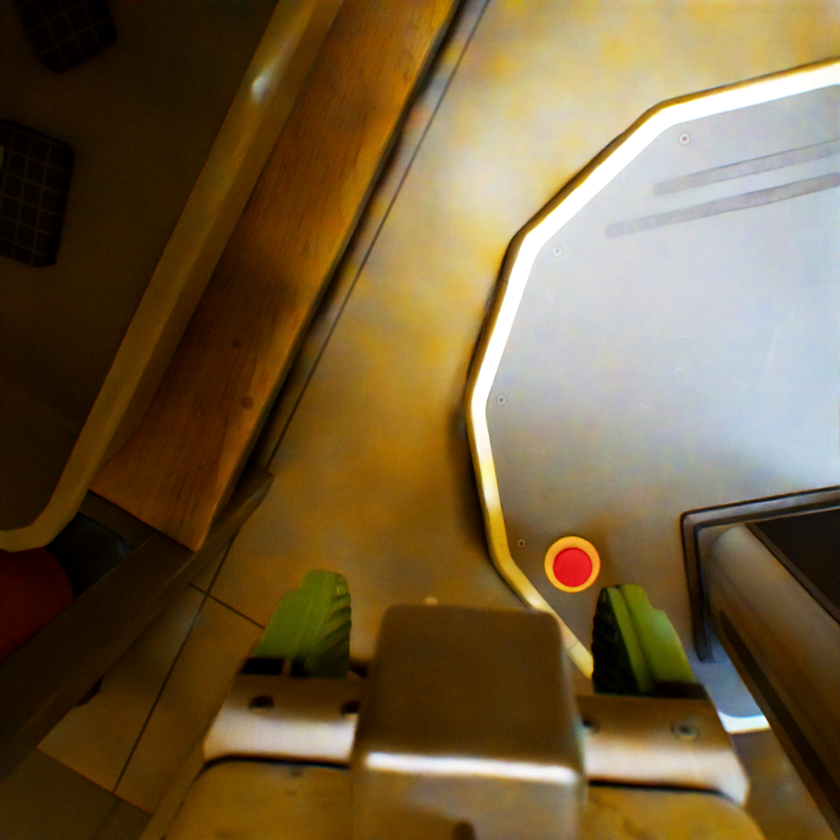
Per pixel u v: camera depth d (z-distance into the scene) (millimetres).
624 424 570
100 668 513
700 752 119
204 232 442
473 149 784
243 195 549
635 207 534
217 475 633
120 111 569
